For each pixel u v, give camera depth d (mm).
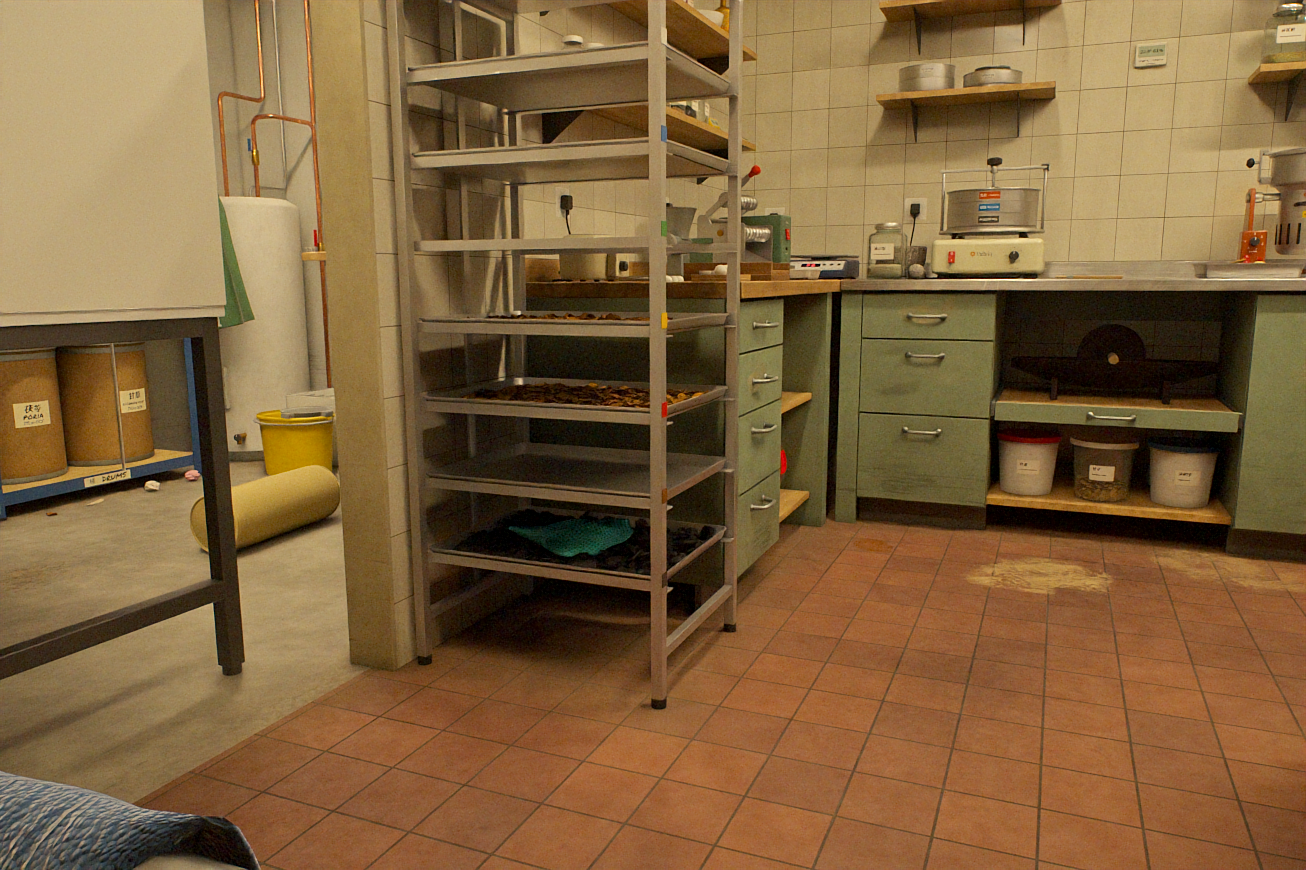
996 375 3314
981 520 3246
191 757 1729
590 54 1780
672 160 1884
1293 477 2802
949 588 2647
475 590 2304
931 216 3679
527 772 1672
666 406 1827
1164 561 2889
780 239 3463
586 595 2601
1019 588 2645
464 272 2201
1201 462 2997
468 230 2205
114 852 253
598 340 2407
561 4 2236
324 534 3232
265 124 4883
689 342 2311
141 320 1826
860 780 1641
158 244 1830
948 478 3194
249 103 4903
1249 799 1576
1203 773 1659
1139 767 1680
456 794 1601
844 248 3829
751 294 2303
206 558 2960
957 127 3593
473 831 1494
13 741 1791
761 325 2412
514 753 1739
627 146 1780
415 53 2040
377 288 1972
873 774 1660
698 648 2227
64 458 3756
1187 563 2868
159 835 255
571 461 2345
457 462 2203
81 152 1682
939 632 2321
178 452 4217
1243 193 3269
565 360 2453
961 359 3119
